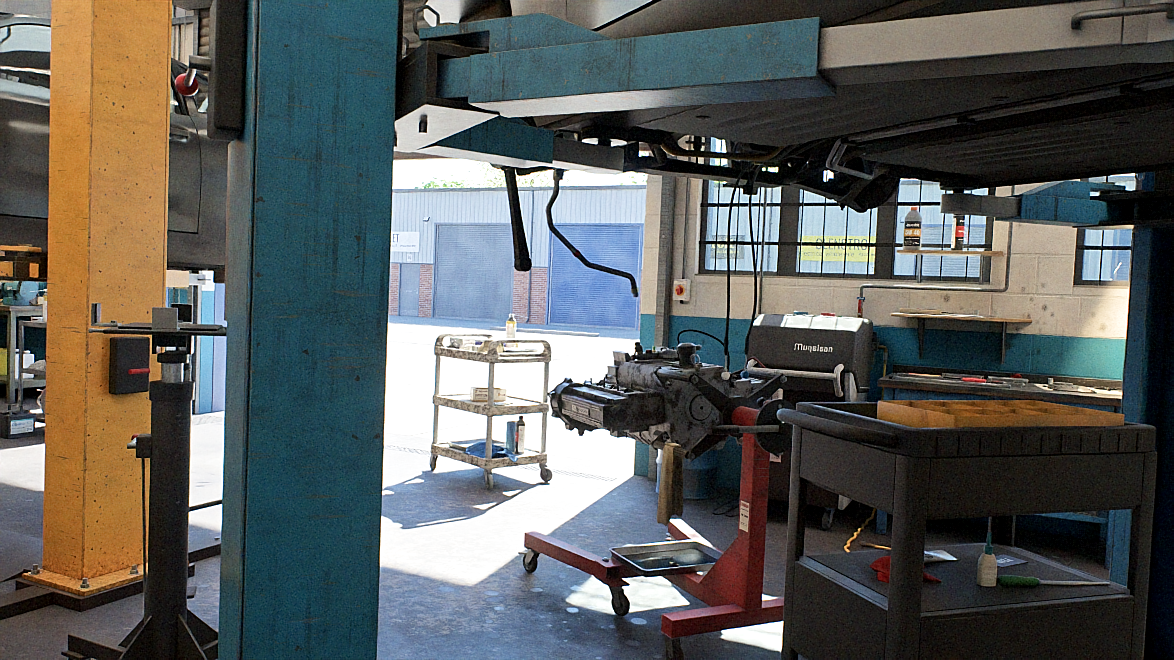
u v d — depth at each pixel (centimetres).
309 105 150.3
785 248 575.6
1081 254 501.2
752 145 264.1
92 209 334.6
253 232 147.7
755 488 305.8
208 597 347.6
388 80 156.2
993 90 172.7
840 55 119.4
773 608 312.2
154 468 246.7
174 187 435.3
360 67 153.8
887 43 116.5
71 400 340.9
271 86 147.4
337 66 152.1
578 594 369.0
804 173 299.6
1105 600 209.4
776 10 146.1
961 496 193.4
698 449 312.8
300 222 150.8
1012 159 252.4
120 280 346.5
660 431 337.2
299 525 153.7
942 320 527.4
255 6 145.6
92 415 339.4
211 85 155.8
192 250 450.8
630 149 280.6
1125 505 209.8
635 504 532.0
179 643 250.5
